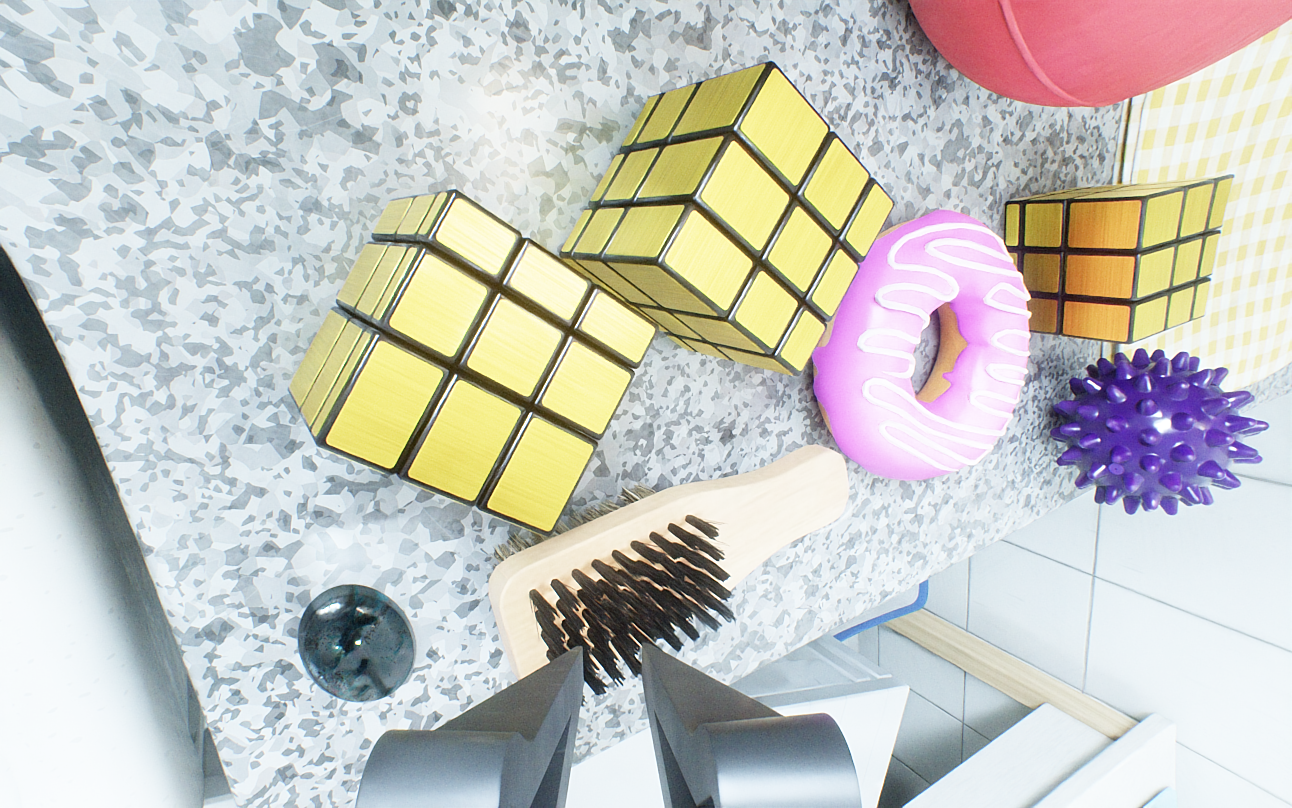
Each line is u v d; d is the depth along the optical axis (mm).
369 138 182
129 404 168
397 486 205
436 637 221
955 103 285
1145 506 324
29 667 171
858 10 251
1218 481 316
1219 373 320
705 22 222
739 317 182
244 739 198
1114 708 1042
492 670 233
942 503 337
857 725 498
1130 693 1016
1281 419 794
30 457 166
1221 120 376
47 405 183
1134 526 947
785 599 297
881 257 249
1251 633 876
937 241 247
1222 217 294
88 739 180
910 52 267
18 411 165
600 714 260
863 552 315
